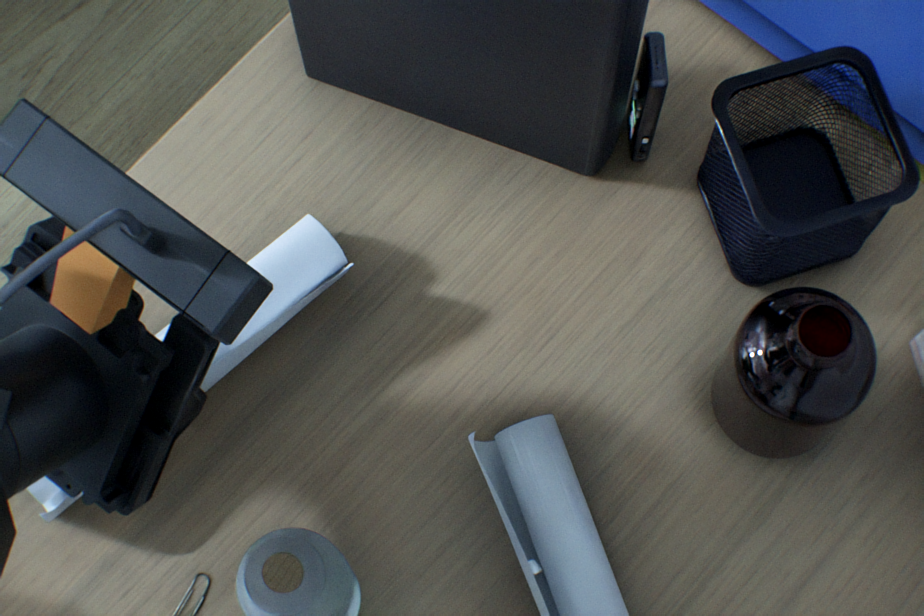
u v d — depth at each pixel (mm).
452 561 810
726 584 807
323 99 871
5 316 703
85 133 1828
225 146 865
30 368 665
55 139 656
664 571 809
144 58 1851
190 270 640
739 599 805
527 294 844
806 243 845
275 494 818
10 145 658
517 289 845
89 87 1842
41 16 1865
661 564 809
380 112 870
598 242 851
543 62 746
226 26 1860
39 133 657
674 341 838
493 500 818
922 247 851
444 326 840
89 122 1831
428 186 859
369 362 835
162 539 812
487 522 815
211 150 864
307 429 827
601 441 825
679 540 812
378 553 811
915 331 839
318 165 862
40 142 656
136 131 1828
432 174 861
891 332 839
